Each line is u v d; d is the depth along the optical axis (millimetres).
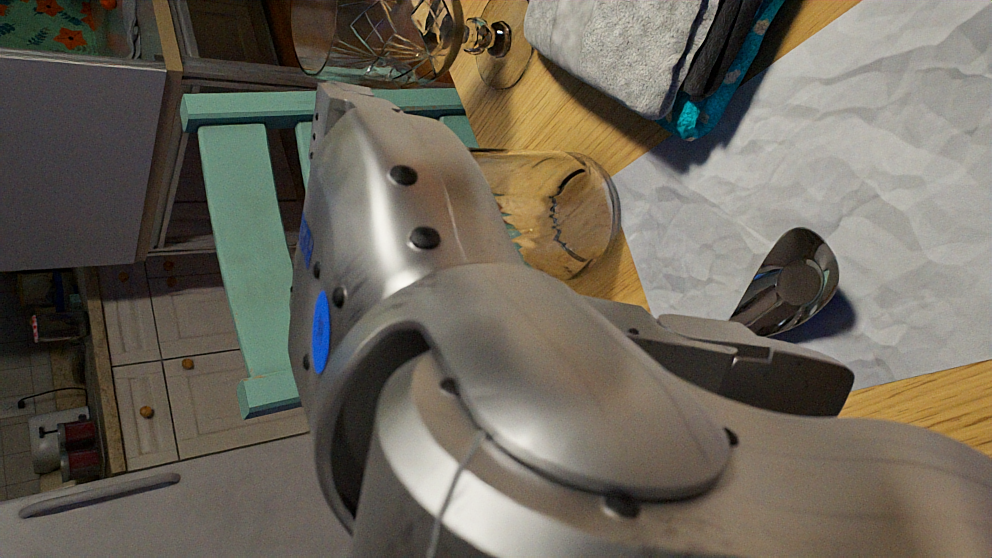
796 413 170
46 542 1675
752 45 341
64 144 1427
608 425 77
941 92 282
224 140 750
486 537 67
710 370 152
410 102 846
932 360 293
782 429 96
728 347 154
